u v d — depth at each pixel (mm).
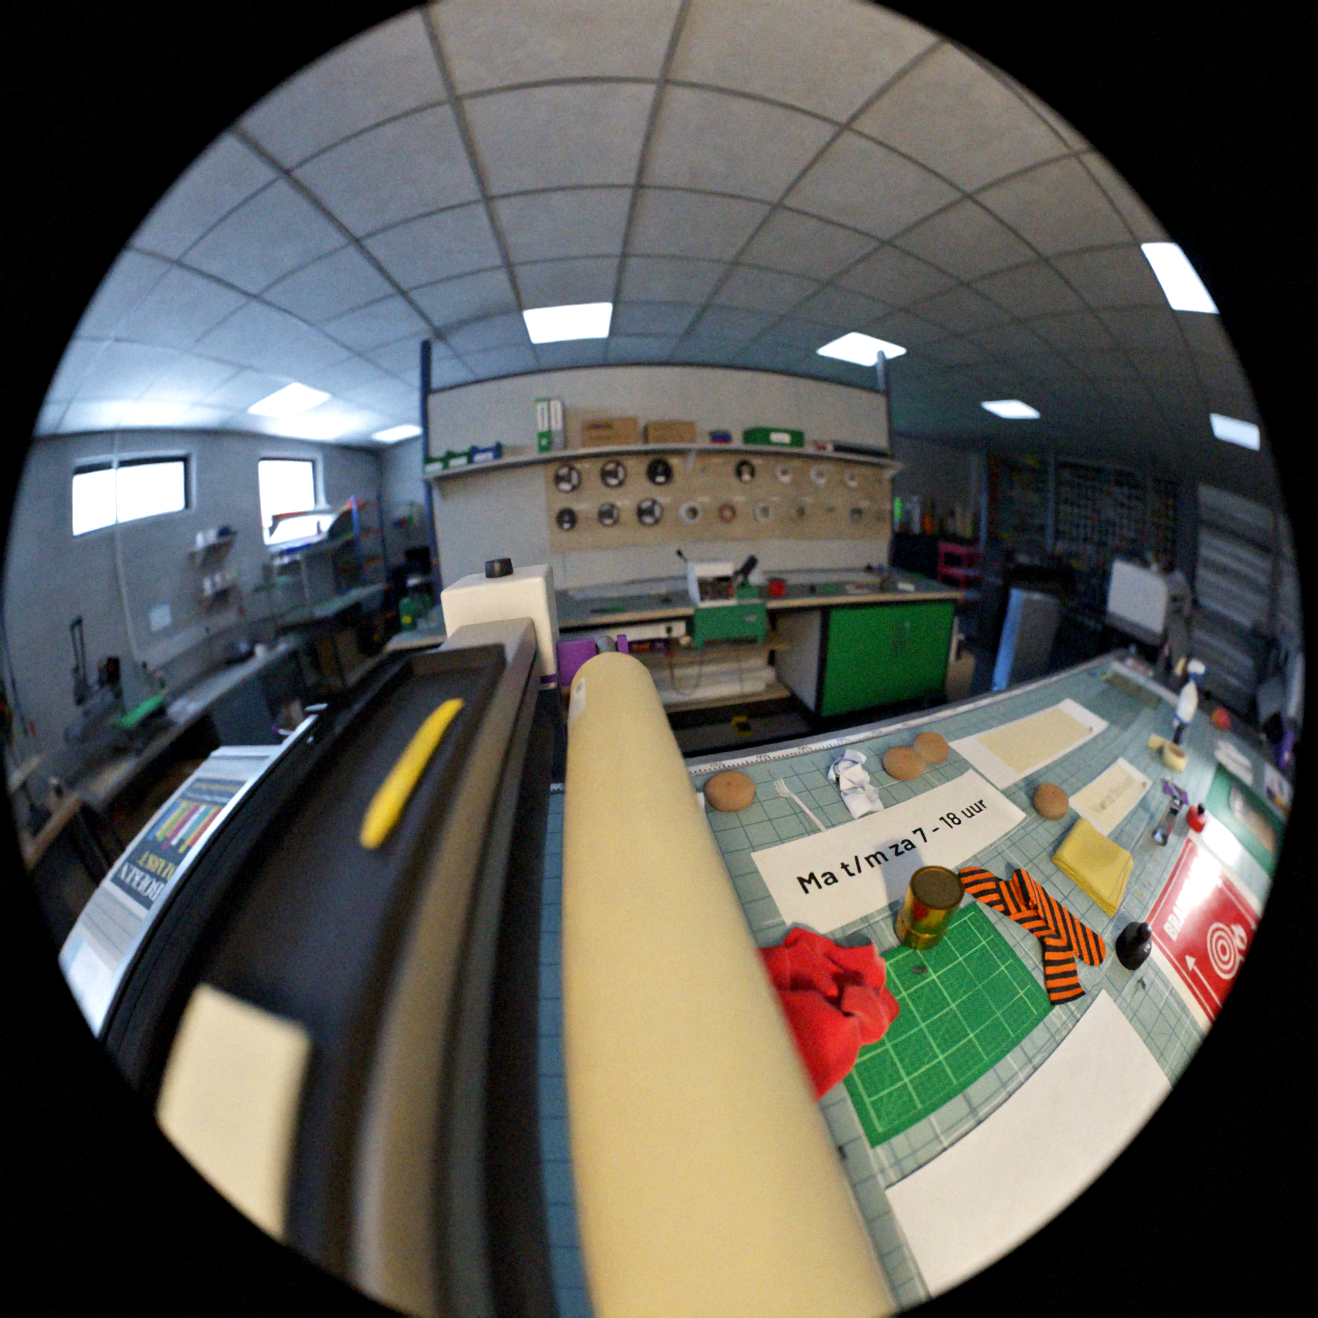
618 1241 53
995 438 4422
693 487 2648
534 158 697
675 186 945
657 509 2615
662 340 2791
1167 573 1750
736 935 207
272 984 86
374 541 4994
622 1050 138
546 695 779
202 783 664
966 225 708
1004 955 313
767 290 1854
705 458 2593
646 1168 83
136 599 1082
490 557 2615
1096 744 624
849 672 2360
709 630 2108
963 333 1724
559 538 2629
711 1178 75
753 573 2596
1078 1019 169
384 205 674
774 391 2507
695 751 2526
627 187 942
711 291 1922
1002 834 506
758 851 599
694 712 2981
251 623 2415
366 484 4637
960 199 571
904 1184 118
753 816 675
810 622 2468
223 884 105
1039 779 594
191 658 1687
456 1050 130
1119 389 1159
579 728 438
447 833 201
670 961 178
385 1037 89
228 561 2111
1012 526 5525
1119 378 1035
